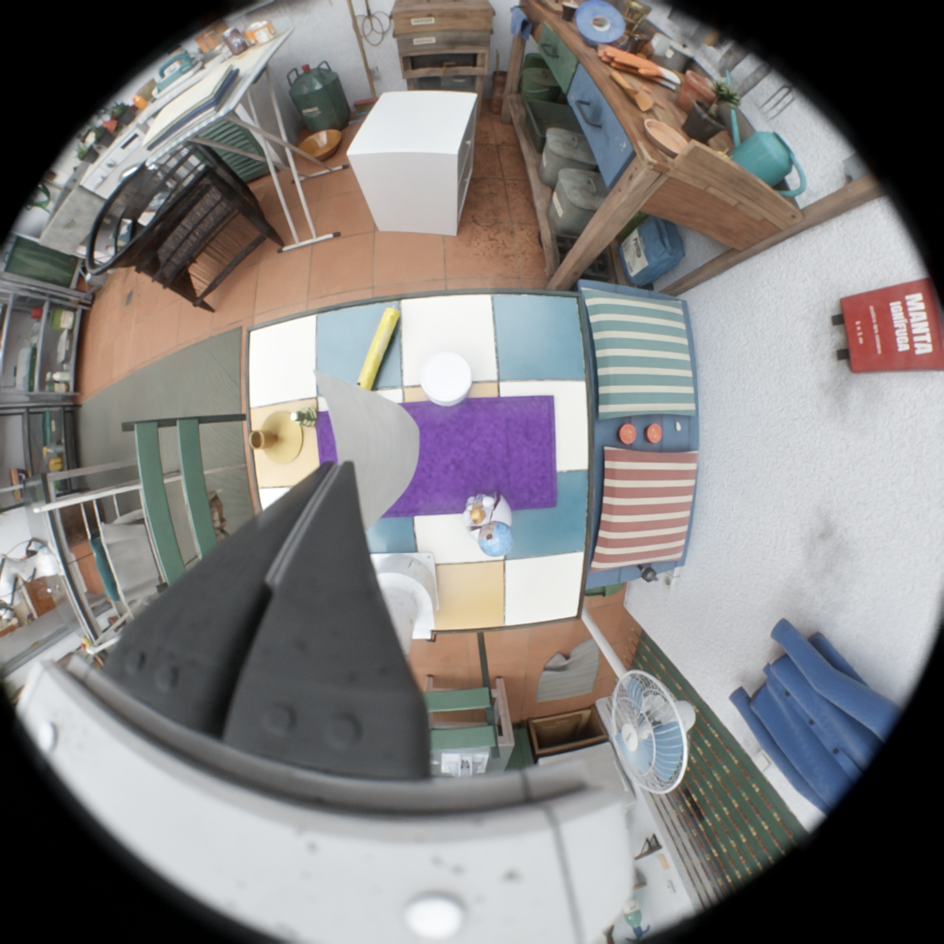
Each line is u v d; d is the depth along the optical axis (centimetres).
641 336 63.4
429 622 43.9
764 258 35.8
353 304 43.4
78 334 98.0
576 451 47.6
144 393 111.2
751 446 56.7
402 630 33.6
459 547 49.8
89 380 106.6
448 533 49.4
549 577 51.0
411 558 48.6
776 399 45.7
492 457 47.2
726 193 23.9
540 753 116.1
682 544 73.6
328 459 46.9
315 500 7.6
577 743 116.8
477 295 43.9
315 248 104.3
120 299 98.7
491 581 50.9
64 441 91.9
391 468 15.6
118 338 103.9
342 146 92.4
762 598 48.2
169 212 39.4
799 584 36.4
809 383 34.1
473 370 45.5
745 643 50.2
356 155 55.6
